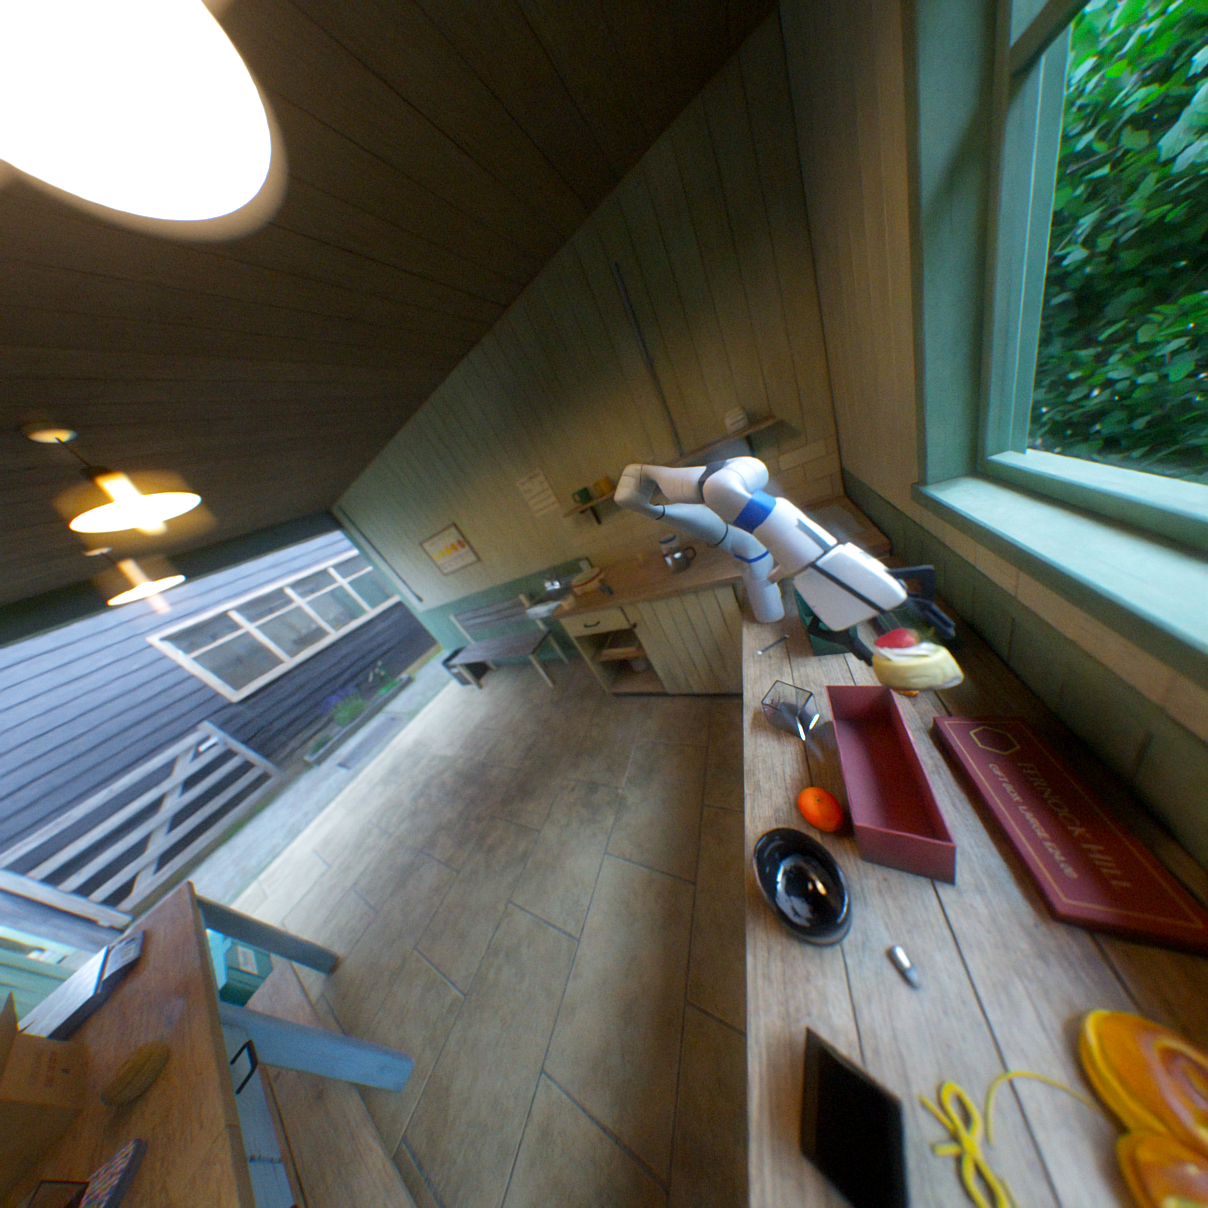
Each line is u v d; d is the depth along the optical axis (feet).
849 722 2.034
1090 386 5.030
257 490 6.512
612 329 4.681
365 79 2.019
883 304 2.321
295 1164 2.807
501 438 6.425
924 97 1.503
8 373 2.519
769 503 1.424
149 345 2.853
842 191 2.518
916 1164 0.923
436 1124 3.113
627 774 5.487
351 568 23.709
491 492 7.340
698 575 4.679
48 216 1.893
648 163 3.641
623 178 3.780
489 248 3.747
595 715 7.149
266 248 2.608
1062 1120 0.887
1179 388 3.117
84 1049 2.576
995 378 1.854
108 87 1.092
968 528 1.862
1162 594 1.060
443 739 9.322
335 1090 3.109
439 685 13.206
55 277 2.148
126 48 1.174
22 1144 2.021
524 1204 2.544
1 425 2.856
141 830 8.798
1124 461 4.454
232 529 7.760
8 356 2.418
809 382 4.211
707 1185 2.284
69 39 0.993
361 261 3.113
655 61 2.770
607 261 4.265
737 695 5.829
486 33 2.097
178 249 2.334
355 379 4.766
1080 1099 0.895
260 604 19.263
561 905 4.234
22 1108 2.043
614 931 3.745
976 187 1.585
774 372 4.285
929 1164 0.916
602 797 5.321
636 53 2.640
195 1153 1.705
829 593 1.372
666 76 2.934
